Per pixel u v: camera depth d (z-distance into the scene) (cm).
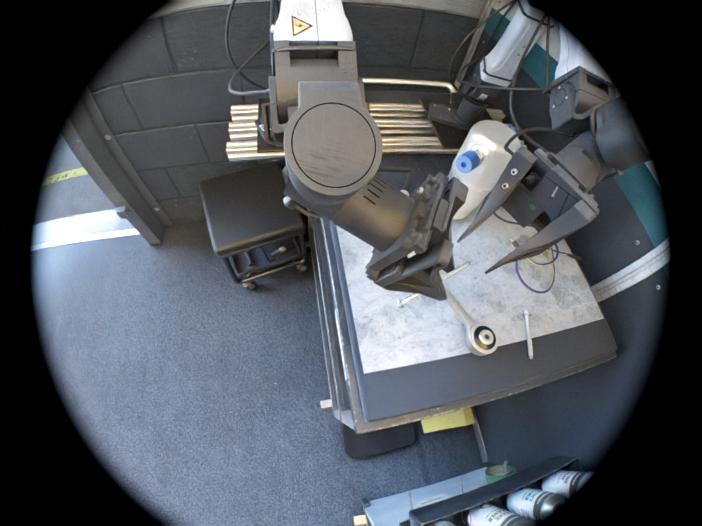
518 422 87.0
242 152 57.5
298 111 15.0
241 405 110.1
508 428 92.2
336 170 15.6
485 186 46.7
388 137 63.4
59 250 130.0
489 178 45.1
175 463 96.6
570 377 66.4
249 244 100.5
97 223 140.4
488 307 49.4
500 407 96.5
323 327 110.3
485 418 106.1
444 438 112.1
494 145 40.5
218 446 101.9
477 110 62.8
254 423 107.6
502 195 28.8
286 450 104.4
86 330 114.3
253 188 110.4
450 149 66.8
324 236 55.5
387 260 24.8
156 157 106.6
